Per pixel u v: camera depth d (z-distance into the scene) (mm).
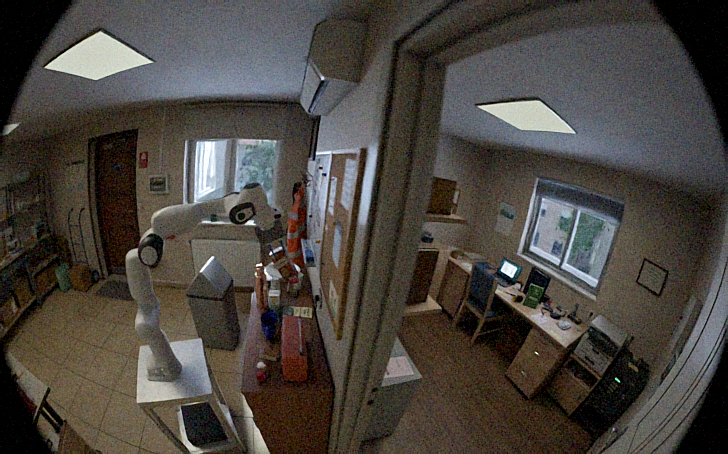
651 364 697
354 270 641
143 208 2086
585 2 67
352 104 793
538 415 1375
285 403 863
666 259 769
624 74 294
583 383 1236
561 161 2002
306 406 905
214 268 1793
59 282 1254
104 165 1762
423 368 2097
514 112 1289
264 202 883
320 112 1316
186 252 2468
